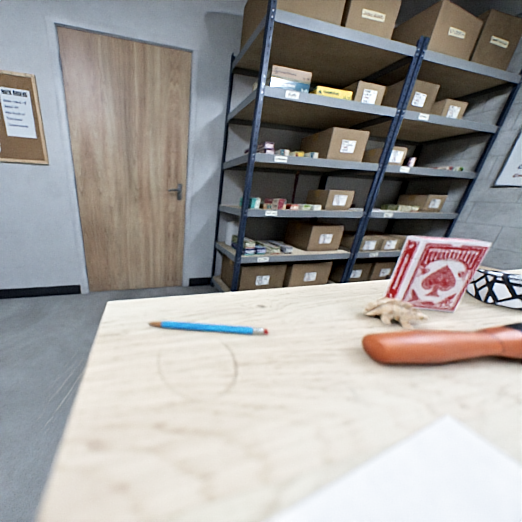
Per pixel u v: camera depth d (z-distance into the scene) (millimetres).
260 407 119
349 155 1475
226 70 1507
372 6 1184
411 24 1346
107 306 218
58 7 1213
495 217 1657
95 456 95
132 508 79
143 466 92
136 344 165
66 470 90
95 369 141
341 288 282
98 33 1289
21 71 1267
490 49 1429
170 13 1334
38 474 657
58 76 1303
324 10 1113
